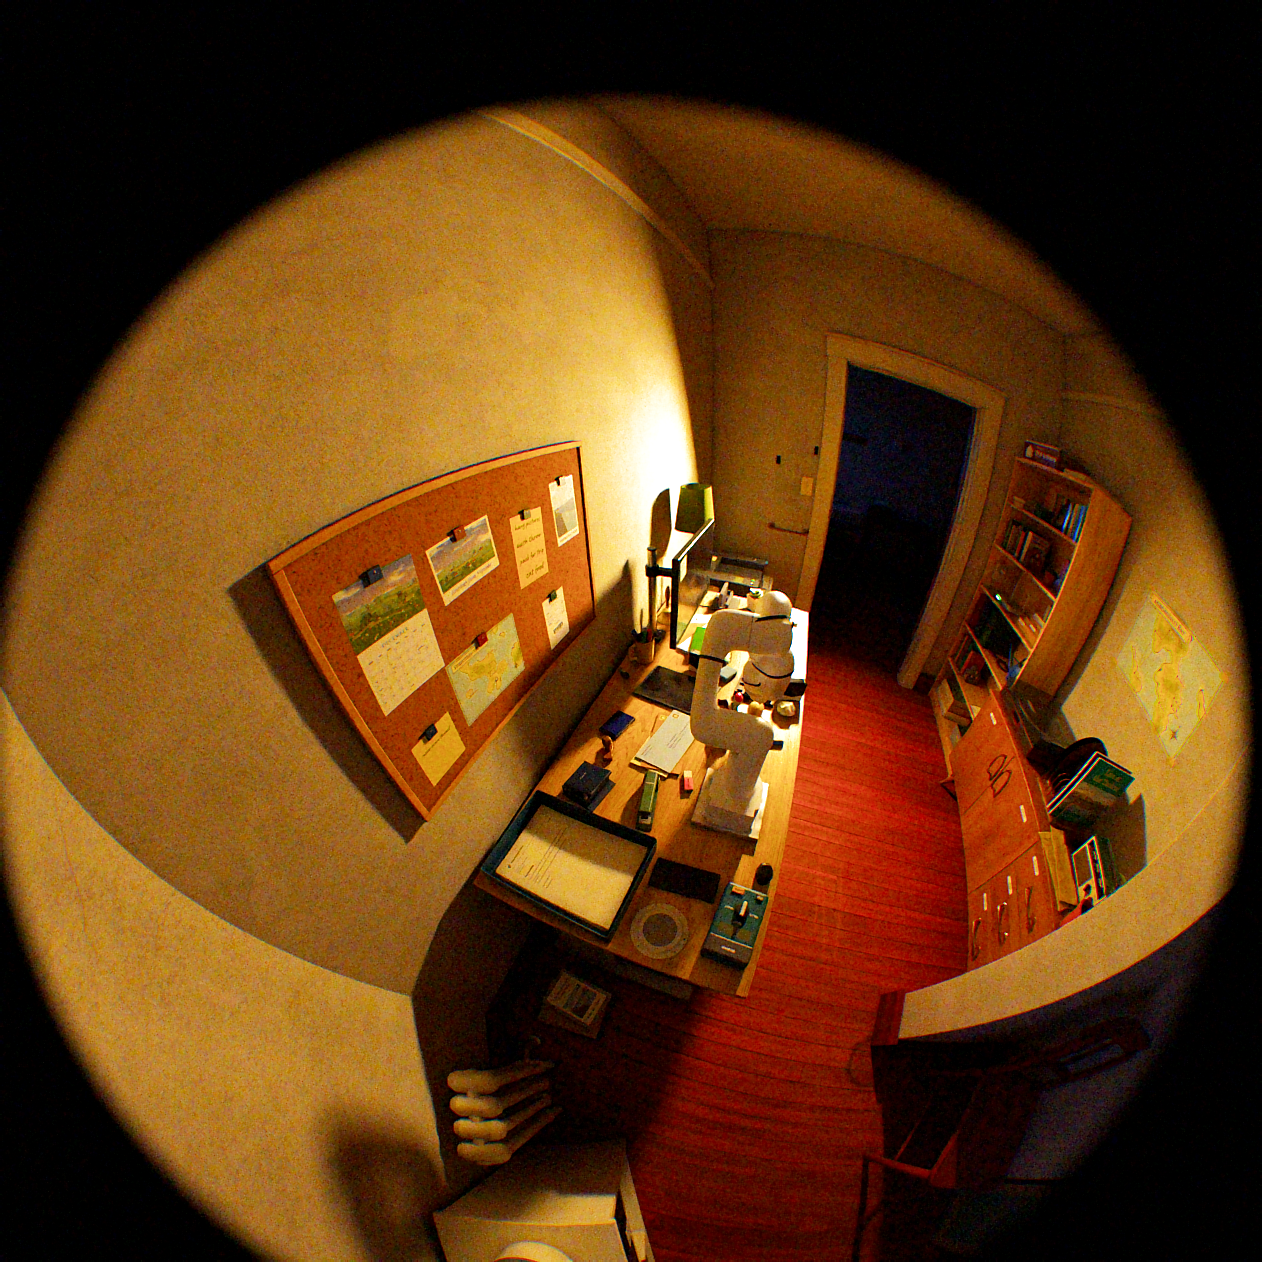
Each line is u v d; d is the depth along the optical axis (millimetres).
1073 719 893
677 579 998
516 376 487
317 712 399
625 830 860
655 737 1088
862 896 1376
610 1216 312
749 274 927
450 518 498
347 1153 233
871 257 519
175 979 150
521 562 696
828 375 1227
